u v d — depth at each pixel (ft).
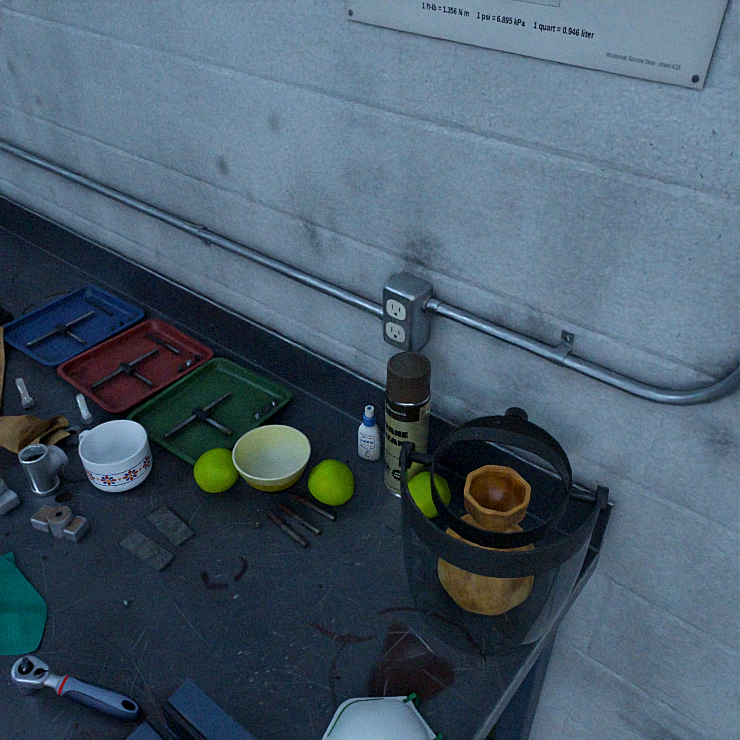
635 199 2.516
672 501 3.064
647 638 3.569
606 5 2.265
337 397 4.157
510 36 2.507
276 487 3.537
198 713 2.491
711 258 2.450
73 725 2.786
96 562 3.376
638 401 2.918
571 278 2.836
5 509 3.593
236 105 3.579
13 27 4.531
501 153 2.762
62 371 4.401
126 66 3.993
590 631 3.828
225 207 4.048
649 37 2.231
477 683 2.902
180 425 4.036
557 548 2.486
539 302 2.990
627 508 3.236
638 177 2.478
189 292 4.640
